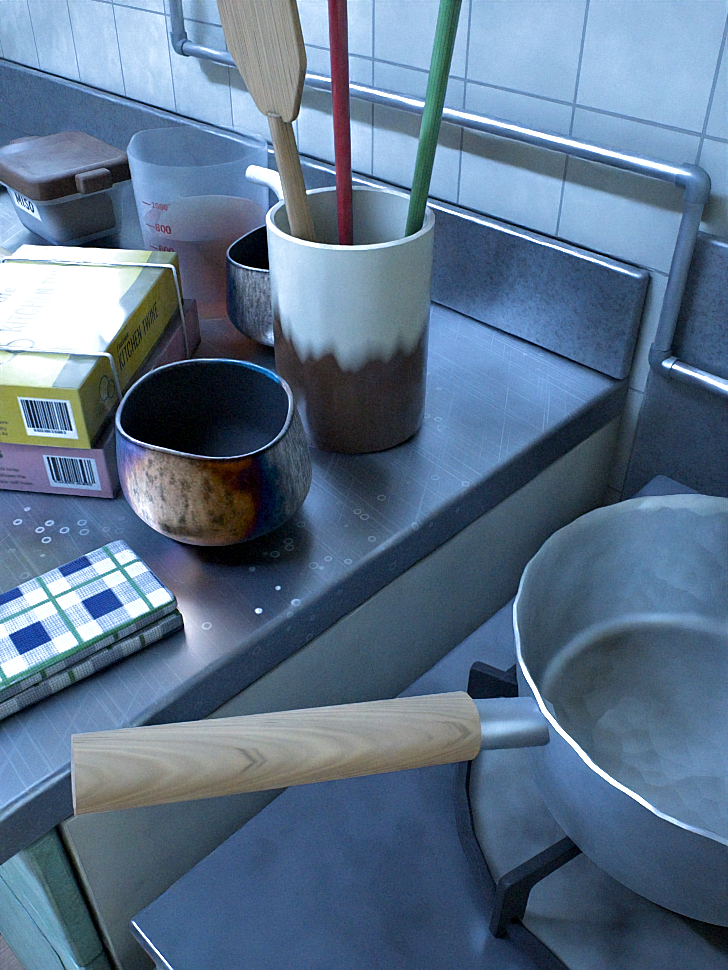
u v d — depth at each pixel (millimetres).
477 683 449
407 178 801
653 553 441
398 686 659
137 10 972
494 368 733
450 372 728
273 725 292
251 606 517
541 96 668
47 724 450
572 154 638
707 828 368
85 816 454
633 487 757
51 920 505
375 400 610
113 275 666
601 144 623
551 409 684
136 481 517
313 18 795
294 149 516
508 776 442
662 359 659
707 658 442
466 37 691
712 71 571
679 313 653
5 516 581
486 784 438
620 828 316
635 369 717
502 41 670
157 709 461
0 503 592
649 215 648
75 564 512
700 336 649
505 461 632
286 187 531
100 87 1092
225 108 939
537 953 363
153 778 272
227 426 613
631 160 607
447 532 608
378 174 824
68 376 549
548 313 737
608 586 444
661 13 577
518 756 451
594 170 664
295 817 426
